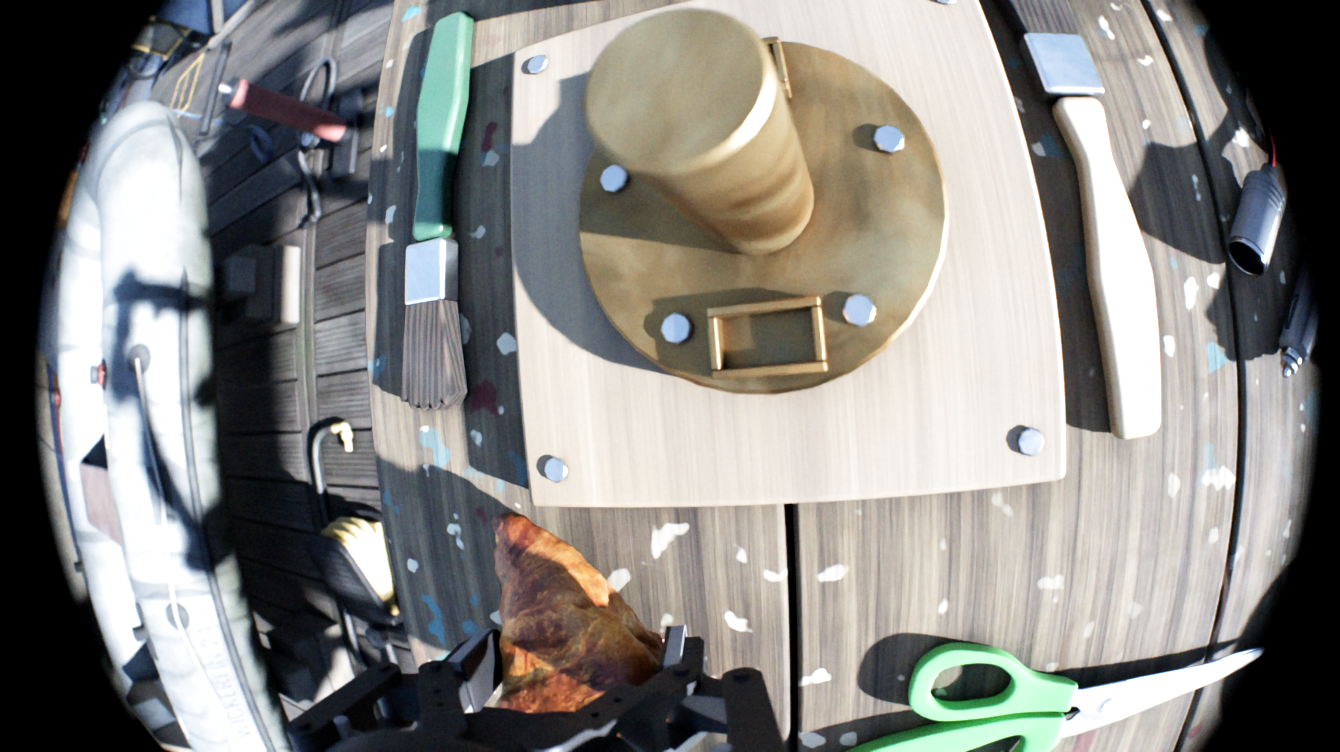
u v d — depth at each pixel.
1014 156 0.166
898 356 0.182
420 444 0.262
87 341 1.140
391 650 1.284
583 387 0.215
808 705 0.210
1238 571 0.148
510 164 0.225
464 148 0.252
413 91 0.264
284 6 1.519
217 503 1.005
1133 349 0.160
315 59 1.408
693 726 0.154
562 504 0.219
